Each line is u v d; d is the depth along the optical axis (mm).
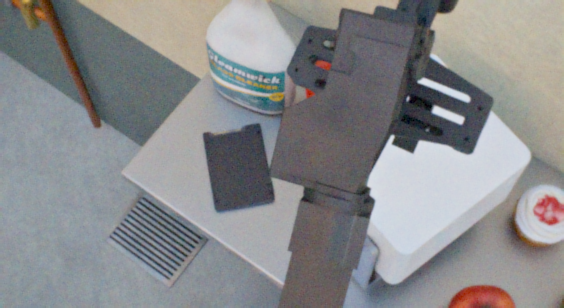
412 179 787
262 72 910
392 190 782
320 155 504
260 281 1363
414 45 490
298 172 509
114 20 1463
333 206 502
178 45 1375
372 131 494
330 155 502
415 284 908
